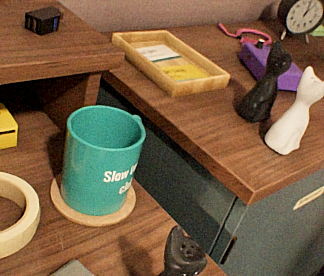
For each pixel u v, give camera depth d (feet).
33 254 1.340
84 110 1.490
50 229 1.437
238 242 1.837
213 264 1.481
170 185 1.960
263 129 1.946
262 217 1.844
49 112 1.941
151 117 1.908
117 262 1.391
